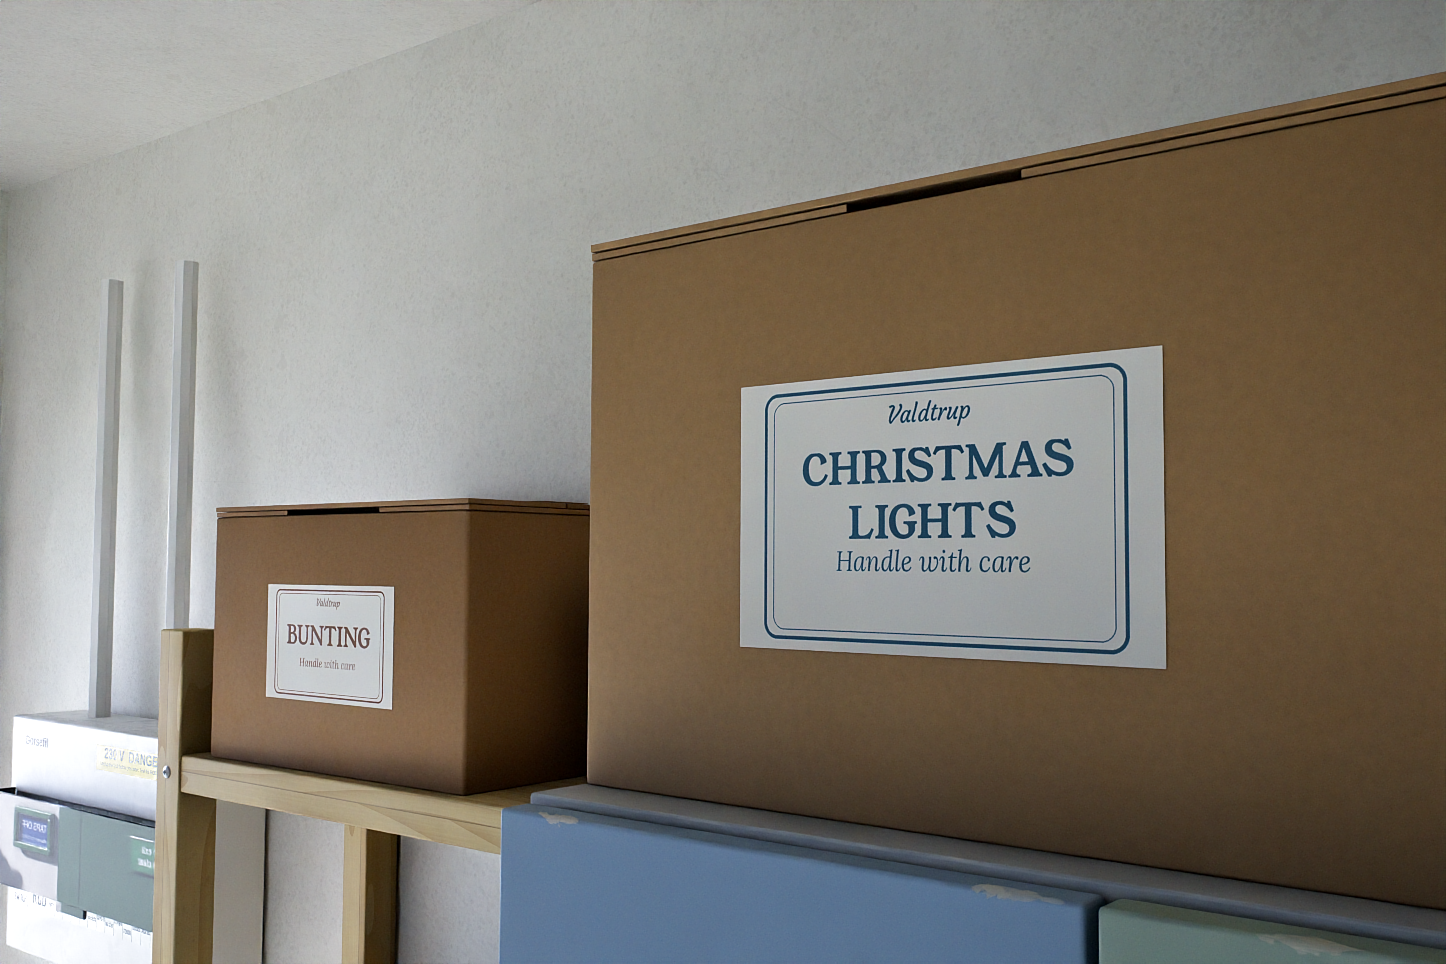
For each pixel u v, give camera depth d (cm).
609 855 57.4
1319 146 45.6
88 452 168.9
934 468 54.3
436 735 94.3
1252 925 42.0
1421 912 42.0
